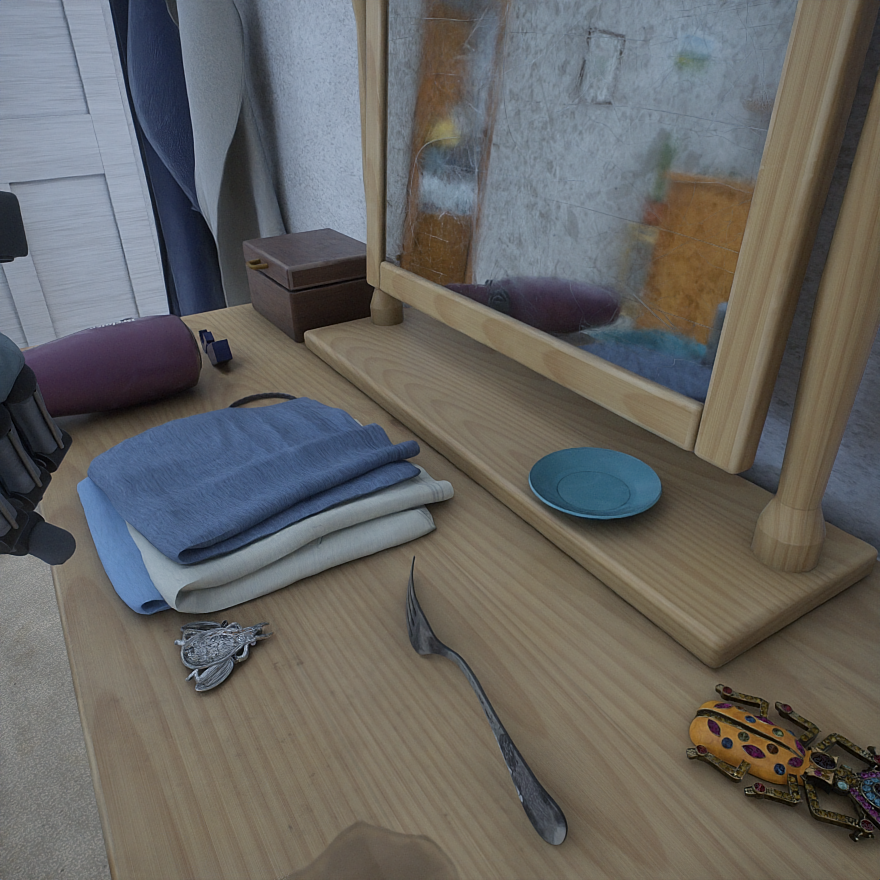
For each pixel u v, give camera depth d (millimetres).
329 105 1014
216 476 510
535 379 666
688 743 342
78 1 2140
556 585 445
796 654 389
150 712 368
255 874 294
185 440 564
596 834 304
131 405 677
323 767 337
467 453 551
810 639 399
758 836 301
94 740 354
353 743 348
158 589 426
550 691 372
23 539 307
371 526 483
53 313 2458
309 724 358
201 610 424
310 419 608
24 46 2126
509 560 468
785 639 399
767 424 528
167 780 333
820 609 419
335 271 814
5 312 2381
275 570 446
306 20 1002
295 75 1086
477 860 296
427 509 519
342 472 507
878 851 294
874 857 292
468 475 555
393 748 345
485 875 290
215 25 1089
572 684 376
